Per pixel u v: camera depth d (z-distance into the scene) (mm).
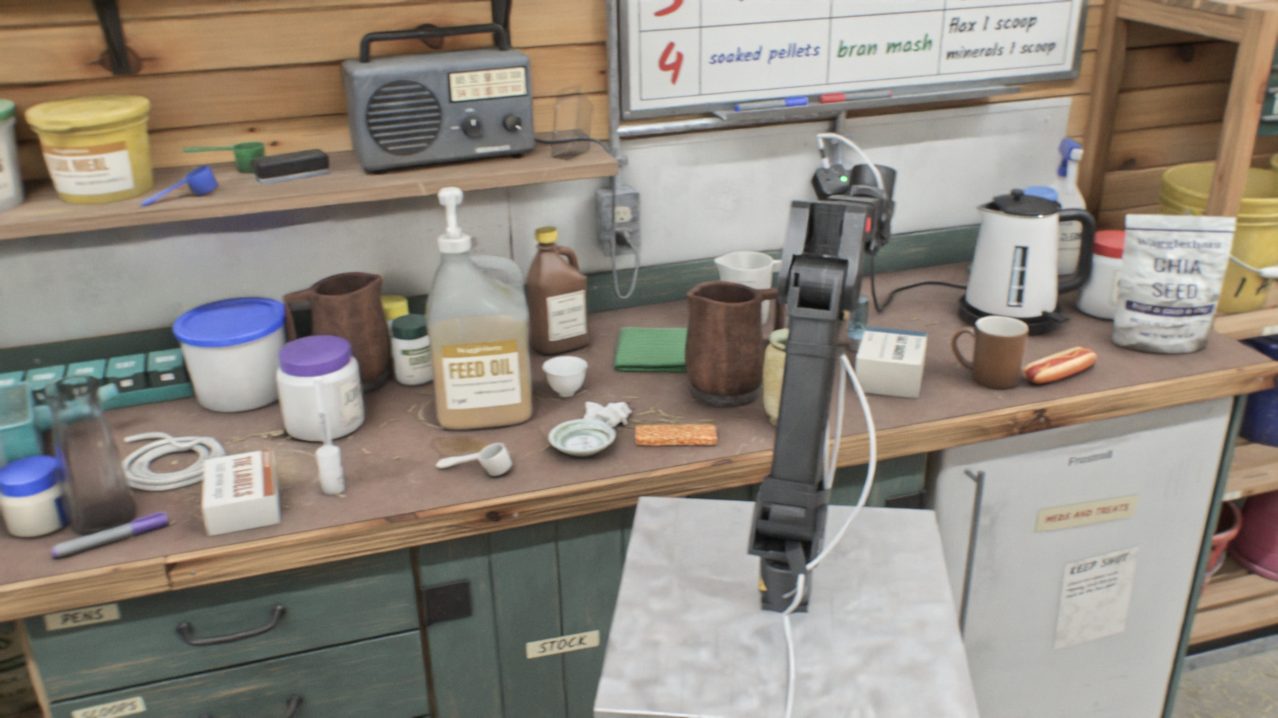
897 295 2182
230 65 1792
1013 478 1833
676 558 1387
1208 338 1974
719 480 1630
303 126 1862
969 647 1965
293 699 1590
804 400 1254
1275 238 2132
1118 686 2130
